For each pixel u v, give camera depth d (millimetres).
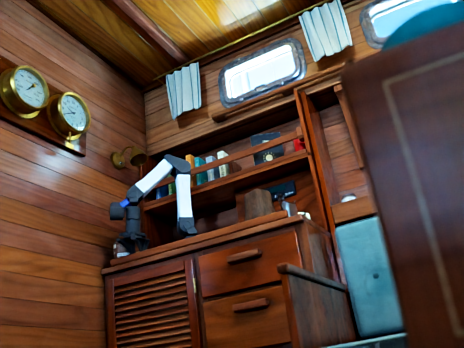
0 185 1551
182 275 1685
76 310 1692
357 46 2057
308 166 2013
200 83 2439
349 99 520
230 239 1632
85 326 1706
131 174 2281
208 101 2373
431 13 572
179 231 1904
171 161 1977
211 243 1663
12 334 1412
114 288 1820
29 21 1919
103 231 1969
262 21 2258
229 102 2276
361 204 1778
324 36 2036
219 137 2365
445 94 468
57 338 1570
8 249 1504
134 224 1837
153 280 1747
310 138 1974
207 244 1669
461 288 405
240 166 2291
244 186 2125
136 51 2349
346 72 532
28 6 1938
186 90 2324
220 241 1648
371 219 1683
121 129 2318
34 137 1765
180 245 1726
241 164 2356
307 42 2081
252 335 1483
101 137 2152
